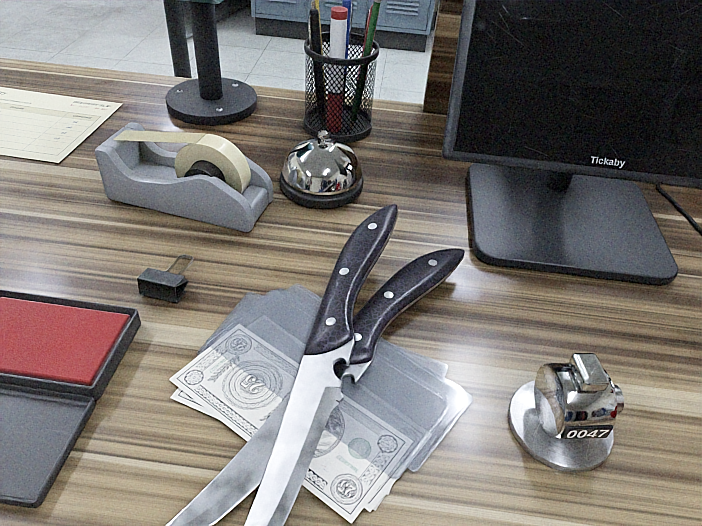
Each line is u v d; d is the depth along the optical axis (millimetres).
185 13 2745
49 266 460
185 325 421
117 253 476
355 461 343
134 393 374
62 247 478
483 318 445
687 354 430
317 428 338
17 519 309
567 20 426
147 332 414
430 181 590
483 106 445
